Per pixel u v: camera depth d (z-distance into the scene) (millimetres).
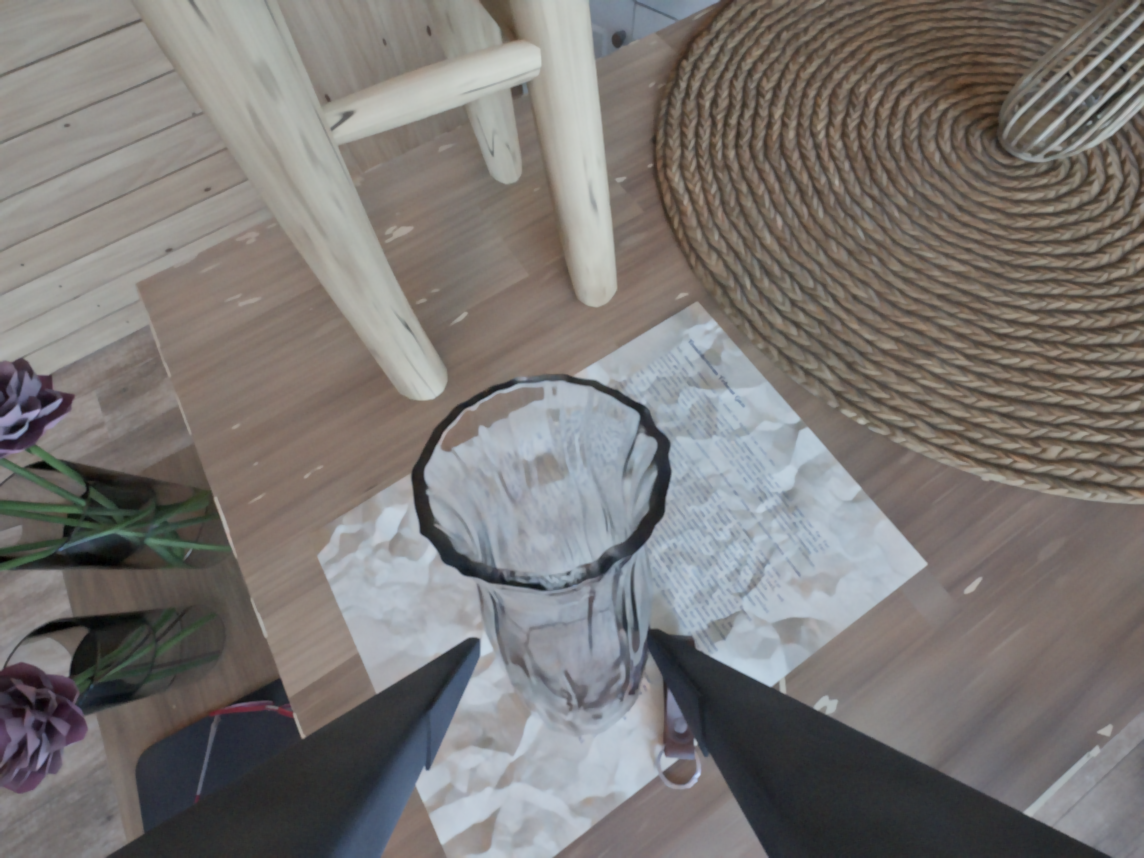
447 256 456
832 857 53
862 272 424
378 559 361
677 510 365
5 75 807
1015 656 324
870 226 441
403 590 353
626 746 314
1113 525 350
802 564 349
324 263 258
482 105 386
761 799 70
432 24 1125
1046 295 409
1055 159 459
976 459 363
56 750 346
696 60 525
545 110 257
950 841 53
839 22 538
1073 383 381
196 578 615
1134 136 465
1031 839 52
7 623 1083
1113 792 901
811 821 59
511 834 301
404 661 337
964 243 431
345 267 260
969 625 331
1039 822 56
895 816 57
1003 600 336
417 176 492
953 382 385
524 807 305
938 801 60
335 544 367
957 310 407
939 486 365
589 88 247
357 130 212
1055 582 339
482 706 325
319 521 374
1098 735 307
